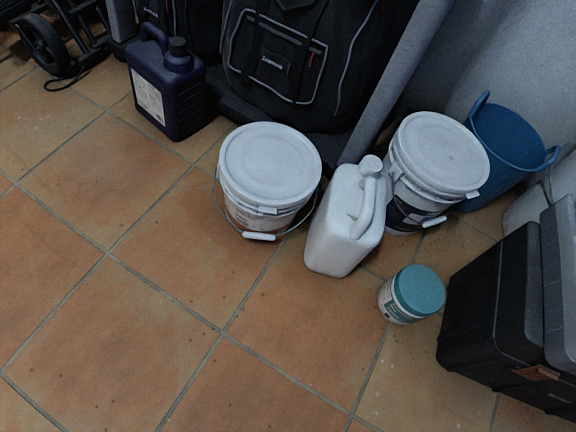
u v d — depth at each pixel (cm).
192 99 89.4
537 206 91.3
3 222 75.8
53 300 69.8
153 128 98.6
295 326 77.4
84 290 72.3
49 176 84.3
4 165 83.2
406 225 89.3
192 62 82.0
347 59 75.8
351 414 70.0
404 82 69.3
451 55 98.3
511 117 96.4
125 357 67.3
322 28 73.1
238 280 80.4
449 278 91.8
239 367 70.8
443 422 72.0
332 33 73.3
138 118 99.4
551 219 64.0
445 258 94.9
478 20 87.7
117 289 73.9
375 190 65.7
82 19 99.9
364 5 70.8
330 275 83.8
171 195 88.5
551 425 75.1
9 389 59.2
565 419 76.3
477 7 85.6
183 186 90.6
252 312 77.2
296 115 92.7
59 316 68.5
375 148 111.8
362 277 87.0
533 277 60.2
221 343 72.6
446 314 83.8
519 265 63.8
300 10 72.2
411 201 80.8
